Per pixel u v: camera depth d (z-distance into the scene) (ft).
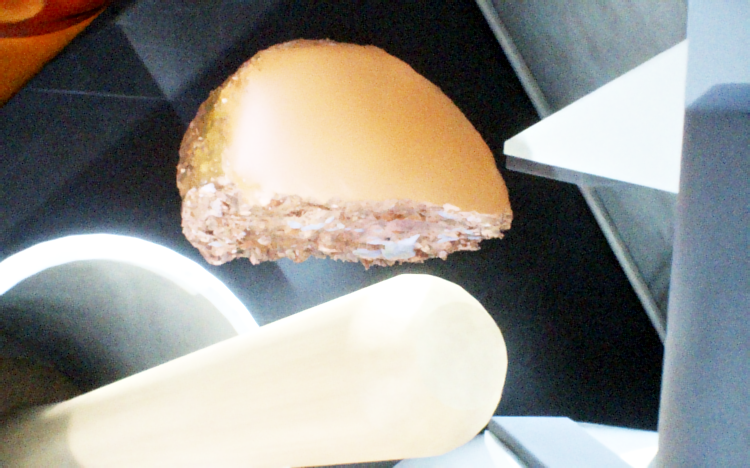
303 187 1.135
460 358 0.517
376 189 1.176
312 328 0.556
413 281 0.534
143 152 1.221
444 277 1.353
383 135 1.204
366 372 0.516
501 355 0.526
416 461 1.245
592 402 1.414
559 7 1.368
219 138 1.123
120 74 1.224
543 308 1.405
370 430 0.523
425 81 1.259
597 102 0.477
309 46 1.206
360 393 0.518
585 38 1.363
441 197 1.212
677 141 0.391
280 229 1.191
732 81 0.271
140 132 1.223
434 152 1.229
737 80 0.269
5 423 0.925
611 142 0.458
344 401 0.526
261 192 1.117
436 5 1.411
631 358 1.450
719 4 0.278
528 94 1.441
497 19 1.431
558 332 1.409
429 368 0.509
